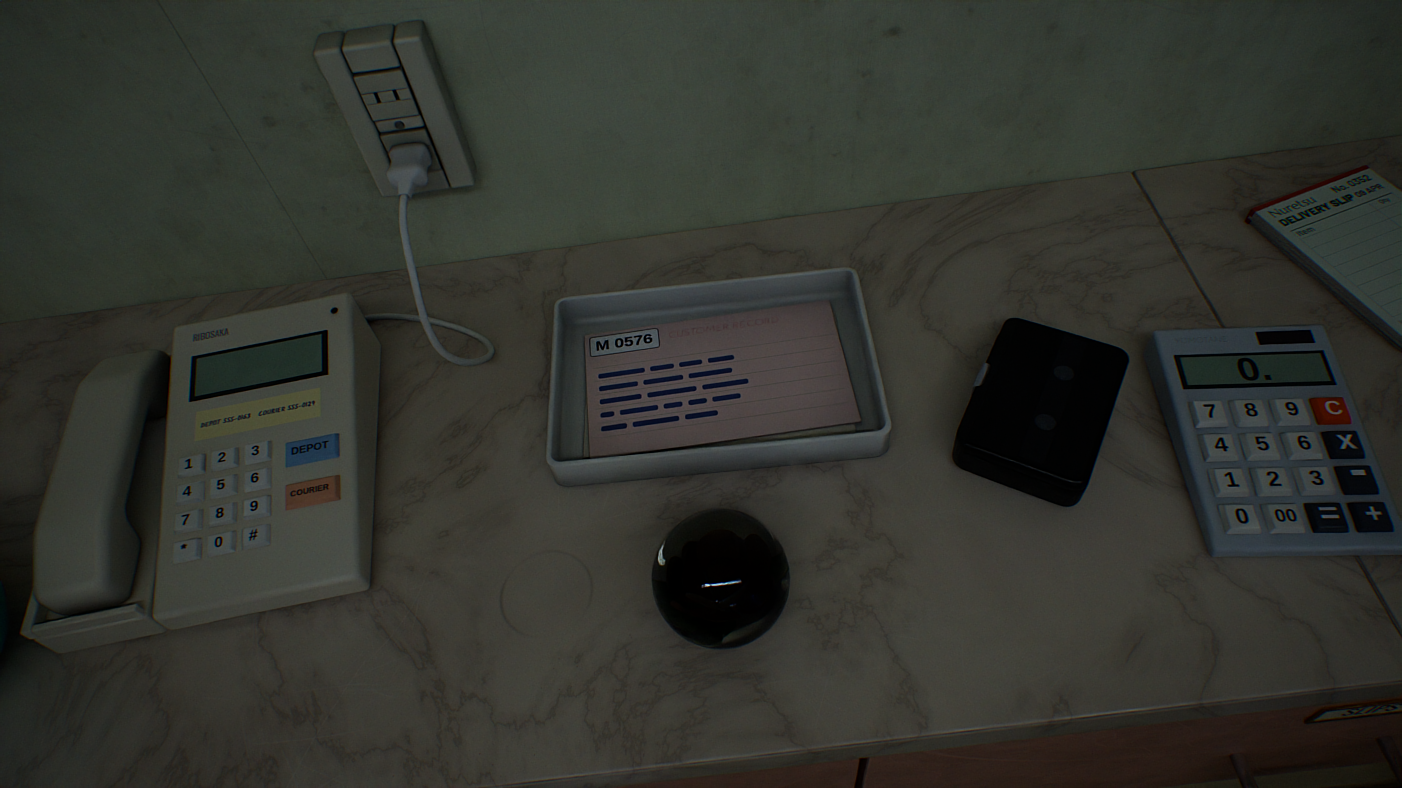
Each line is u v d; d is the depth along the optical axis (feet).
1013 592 1.743
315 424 1.969
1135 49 2.103
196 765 1.706
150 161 2.122
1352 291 2.034
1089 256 2.231
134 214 2.240
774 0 1.931
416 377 2.221
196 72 1.952
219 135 2.081
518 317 2.305
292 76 1.978
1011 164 2.348
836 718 1.637
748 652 1.726
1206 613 1.681
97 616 1.767
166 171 2.147
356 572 1.822
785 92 2.116
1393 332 1.966
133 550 1.845
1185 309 2.104
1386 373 1.947
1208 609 1.685
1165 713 1.609
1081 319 2.118
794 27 1.985
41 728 1.781
